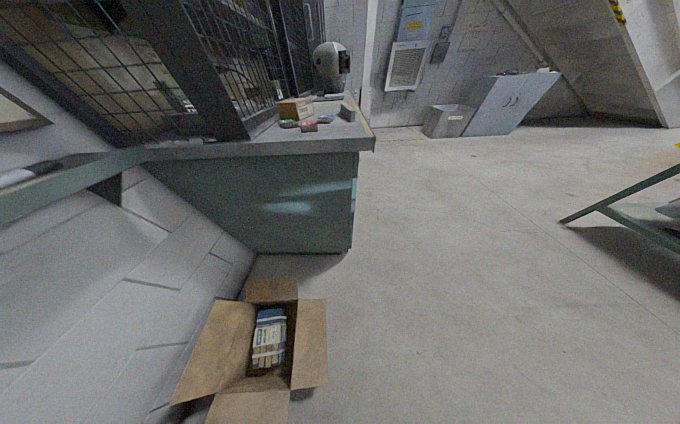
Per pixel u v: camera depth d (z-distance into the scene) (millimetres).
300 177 497
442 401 594
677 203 883
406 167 2028
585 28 1986
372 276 974
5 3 291
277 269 1051
